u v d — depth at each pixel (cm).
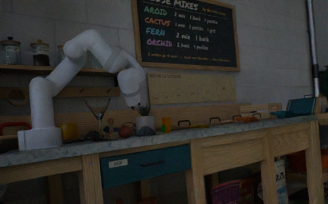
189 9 246.0
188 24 244.6
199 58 250.6
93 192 121.8
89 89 187.9
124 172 131.3
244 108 267.3
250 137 188.2
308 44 371.0
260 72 305.5
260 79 305.0
